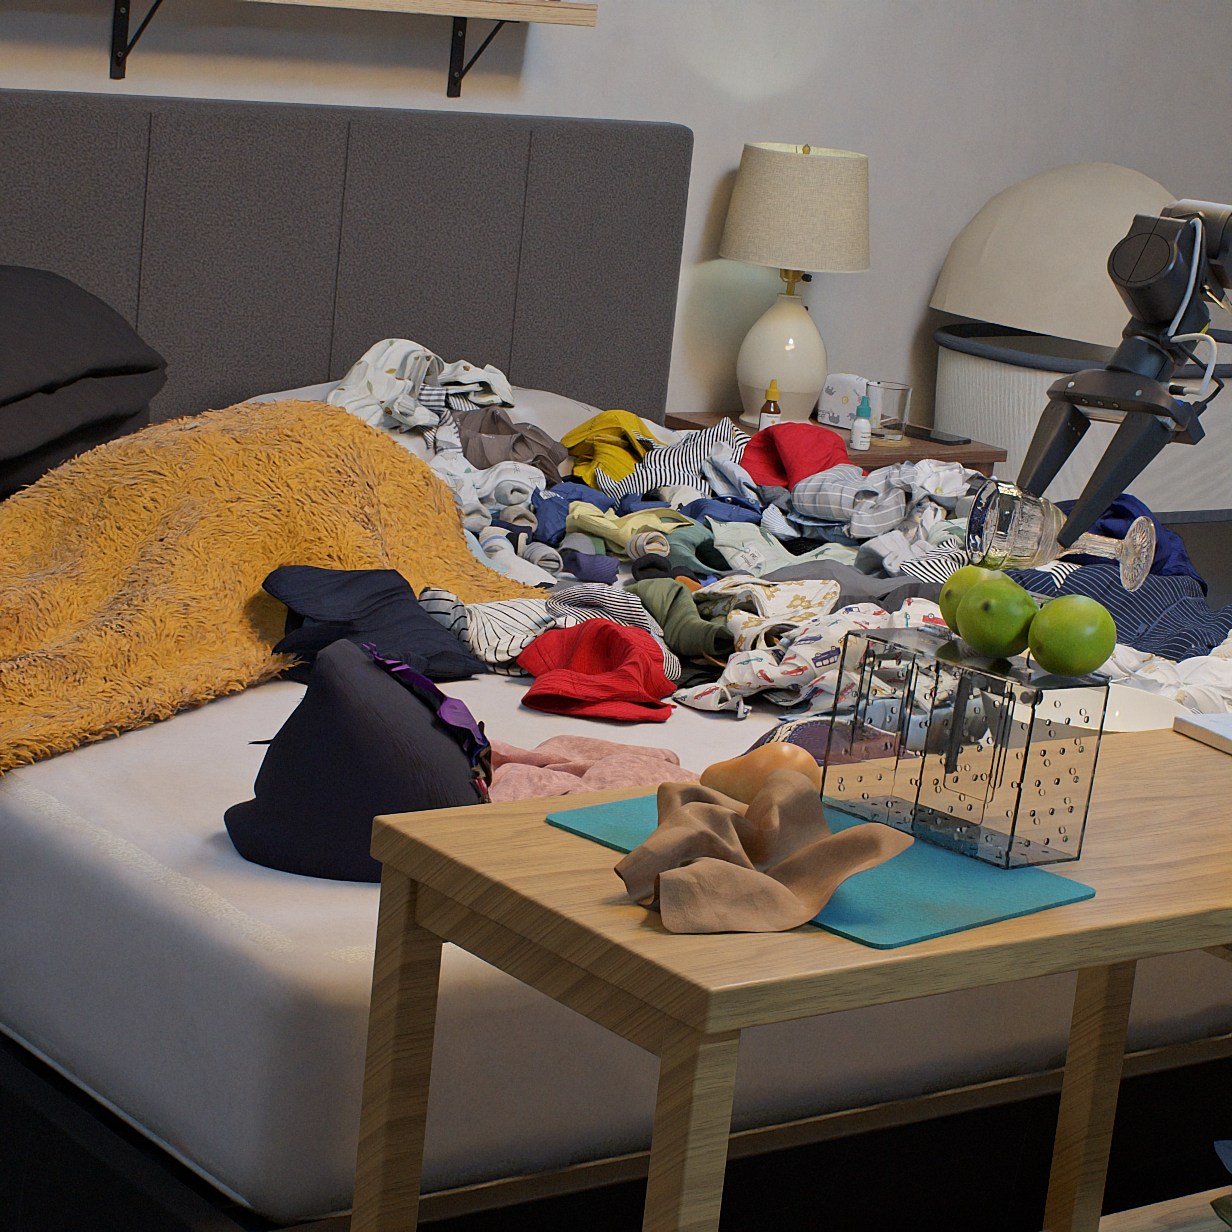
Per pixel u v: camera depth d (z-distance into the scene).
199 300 4.776
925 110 5.717
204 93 4.818
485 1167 2.794
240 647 3.529
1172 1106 3.266
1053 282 5.462
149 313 4.729
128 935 2.839
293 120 4.801
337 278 4.913
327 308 4.918
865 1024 3.044
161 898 2.811
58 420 3.979
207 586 3.543
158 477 3.719
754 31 5.436
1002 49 5.796
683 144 5.266
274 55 4.876
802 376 5.364
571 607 3.740
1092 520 2.569
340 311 4.933
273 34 4.866
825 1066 3.023
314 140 4.832
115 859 2.890
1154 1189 3.280
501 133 5.039
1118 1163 3.234
